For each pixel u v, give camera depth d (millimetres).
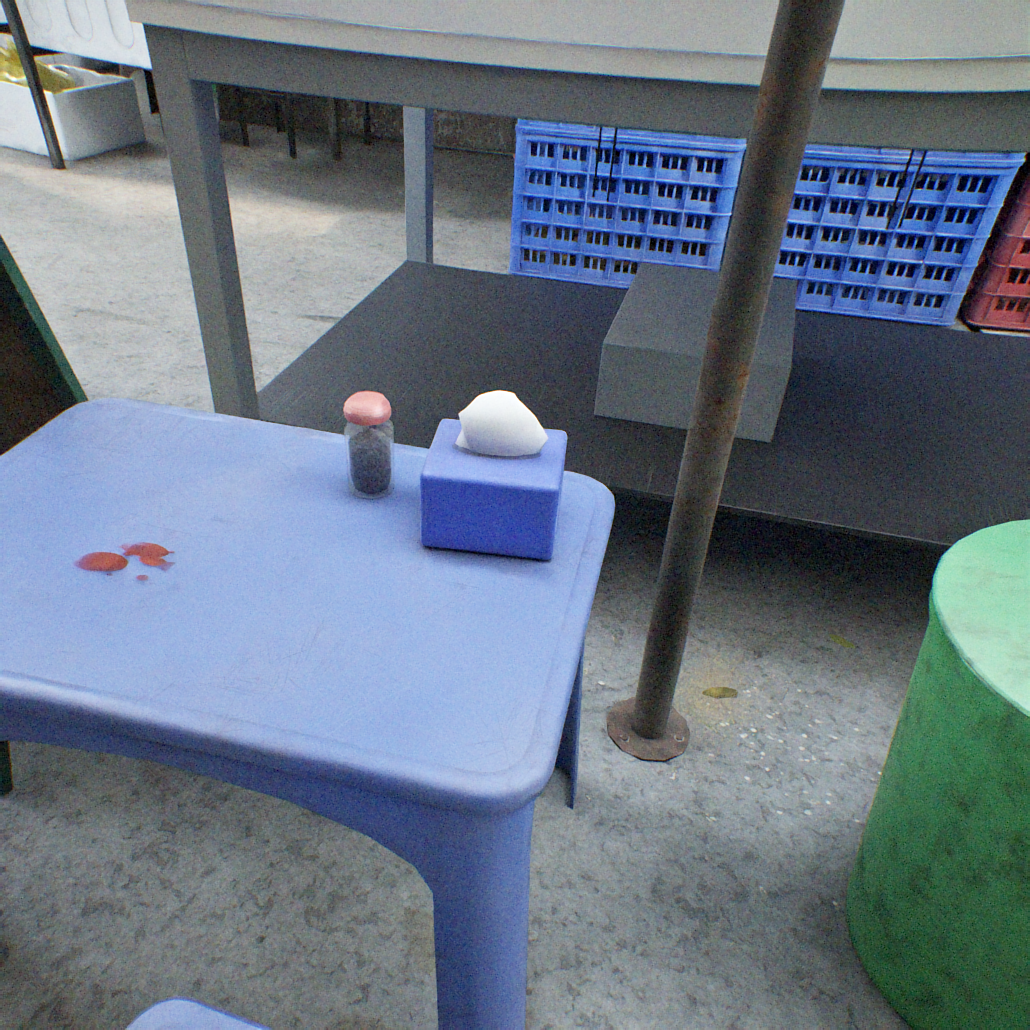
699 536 999
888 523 1227
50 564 750
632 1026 909
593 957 963
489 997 736
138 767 1144
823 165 2267
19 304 959
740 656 1350
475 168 3586
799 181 2300
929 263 2316
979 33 843
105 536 784
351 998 920
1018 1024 824
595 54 934
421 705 635
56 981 929
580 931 986
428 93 1011
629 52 924
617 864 1054
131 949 955
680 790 1144
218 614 707
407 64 1001
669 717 1235
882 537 1212
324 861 1043
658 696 1153
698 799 1134
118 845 1053
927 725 785
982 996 831
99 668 655
